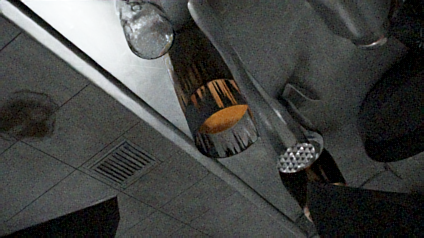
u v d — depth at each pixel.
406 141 0.730
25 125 1.493
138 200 2.070
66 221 0.108
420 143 0.724
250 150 0.610
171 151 1.889
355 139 0.696
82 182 1.823
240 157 0.614
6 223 0.099
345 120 0.644
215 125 0.382
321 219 0.132
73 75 1.417
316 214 0.137
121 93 0.438
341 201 0.116
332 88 0.575
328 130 0.647
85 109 1.540
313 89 0.561
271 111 0.267
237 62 0.317
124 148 1.761
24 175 1.669
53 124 1.536
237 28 0.442
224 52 0.331
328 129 0.645
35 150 1.595
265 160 0.644
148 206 2.137
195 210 2.331
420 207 0.082
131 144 1.762
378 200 0.095
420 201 0.089
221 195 2.315
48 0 0.350
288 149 0.244
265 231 2.857
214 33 0.349
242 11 0.428
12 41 1.255
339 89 0.582
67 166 1.719
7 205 1.758
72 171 1.751
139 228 2.256
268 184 0.700
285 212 0.799
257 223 2.725
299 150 0.249
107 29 0.388
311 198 0.143
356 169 0.777
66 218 0.108
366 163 0.774
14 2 0.335
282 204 0.771
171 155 1.911
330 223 0.125
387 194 0.103
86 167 1.766
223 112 0.375
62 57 0.384
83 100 1.507
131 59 0.422
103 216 0.131
